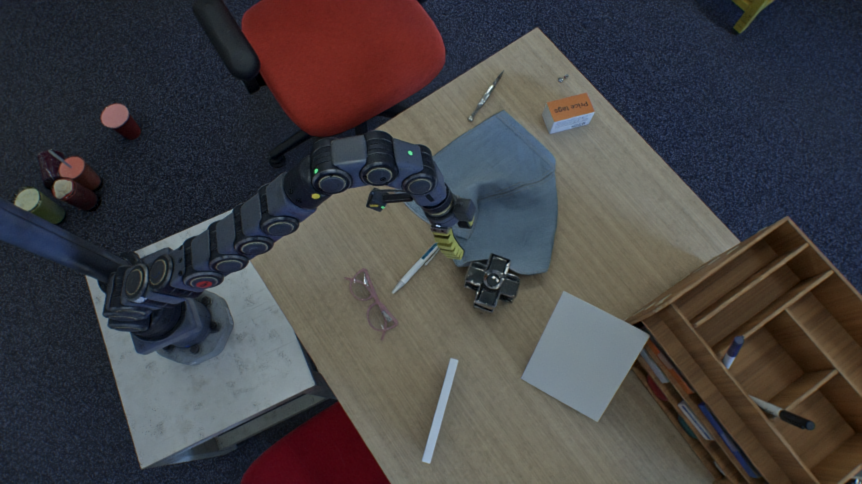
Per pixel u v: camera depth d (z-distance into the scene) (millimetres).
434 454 971
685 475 955
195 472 1642
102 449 1666
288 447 1226
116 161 1972
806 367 812
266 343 1219
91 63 2105
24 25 2166
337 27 1534
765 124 1984
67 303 1810
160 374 1201
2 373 1741
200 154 1976
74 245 900
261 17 1548
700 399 873
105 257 986
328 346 1033
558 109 1130
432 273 1075
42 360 1753
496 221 1102
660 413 988
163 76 2083
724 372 772
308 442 1227
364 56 1503
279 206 681
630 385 1004
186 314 1056
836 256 1826
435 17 2152
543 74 1215
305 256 1090
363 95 1491
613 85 2044
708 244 1086
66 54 2120
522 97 1197
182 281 782
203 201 1918
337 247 1095
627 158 1148
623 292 1058
